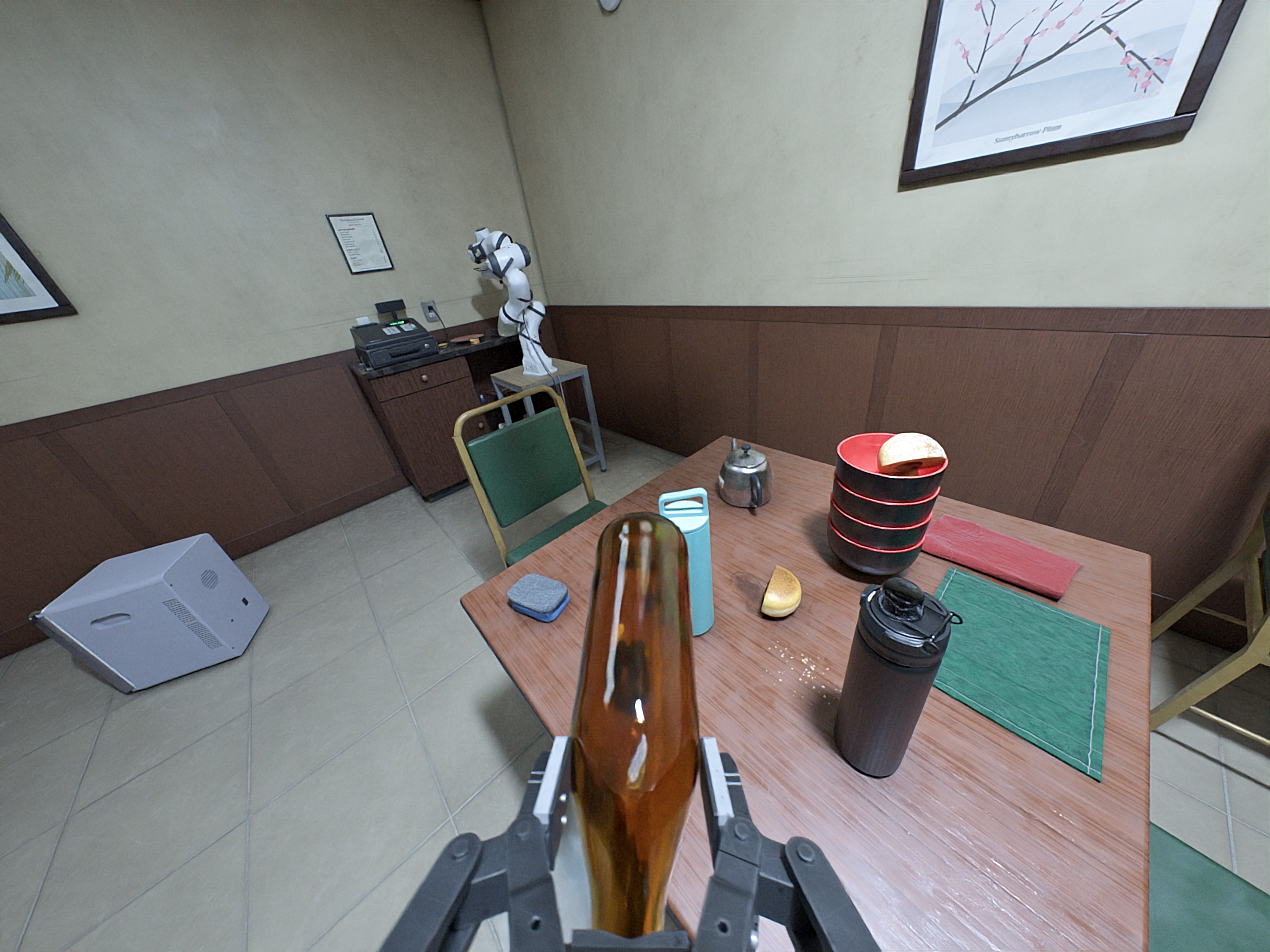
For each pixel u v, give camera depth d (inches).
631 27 69.09
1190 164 36.17
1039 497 54.21
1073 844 15.26
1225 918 19.81
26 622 73.85
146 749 53.88
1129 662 20.70
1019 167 43.62
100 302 69.57
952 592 25.61
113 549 78.58
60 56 60.87
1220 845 33.75
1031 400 50.69
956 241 49.84
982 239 48.07
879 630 14.03
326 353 92.48
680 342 90.96
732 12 57.25
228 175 75.22
